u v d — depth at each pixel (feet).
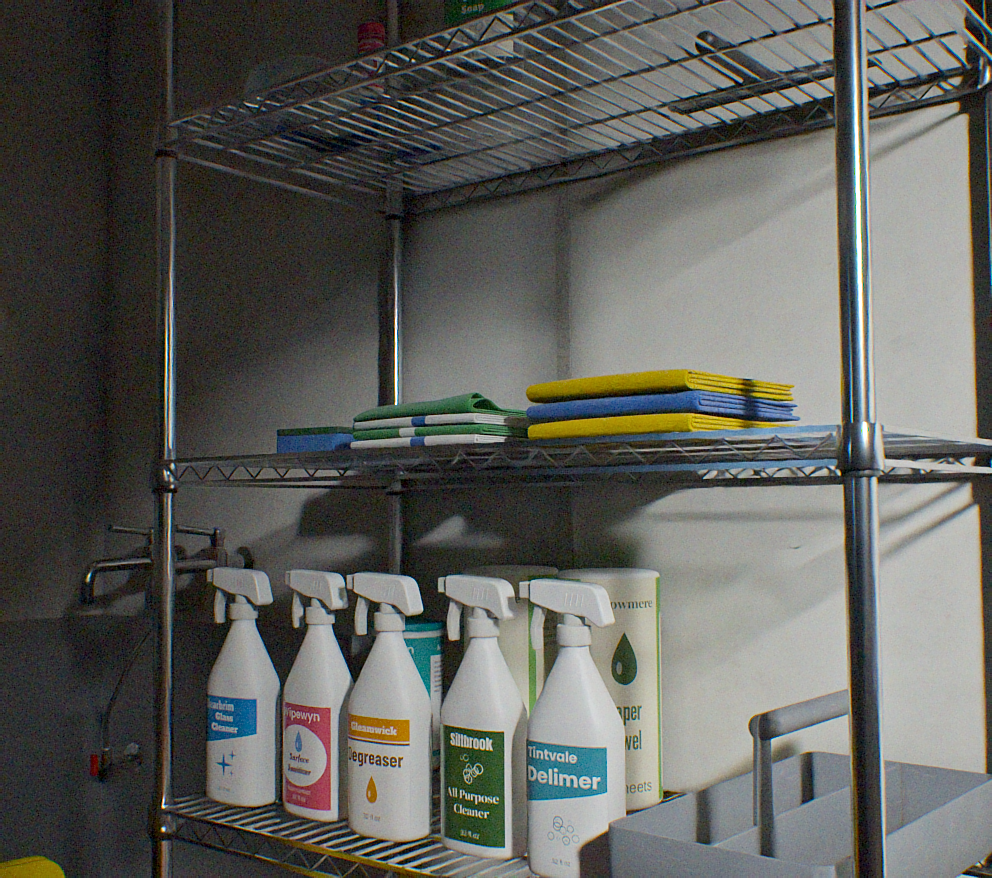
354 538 6.134
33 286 7.202
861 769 2.945
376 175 5.578
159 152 4.832
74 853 7.266
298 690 4.516
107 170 7.637
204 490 6.908
